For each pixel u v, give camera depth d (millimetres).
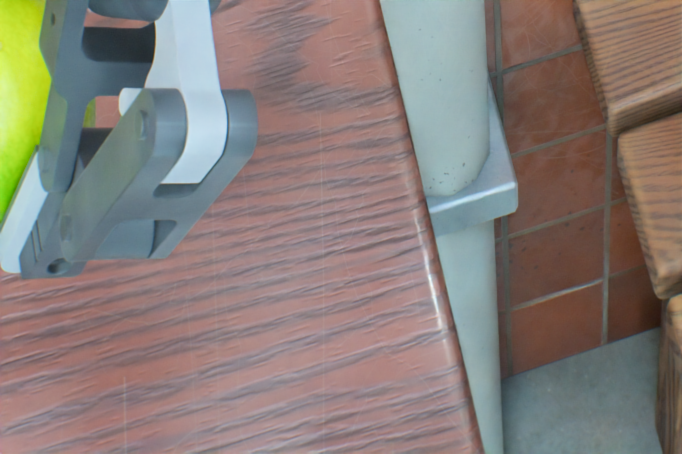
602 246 1374
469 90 1091
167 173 415
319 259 568
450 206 1143
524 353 1437
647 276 1416
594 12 1095
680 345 994
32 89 483
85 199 435
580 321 1430
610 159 1308
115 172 420
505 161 1153
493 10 1175
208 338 557
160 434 544
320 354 553
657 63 1076
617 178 1325
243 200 579
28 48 485
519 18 1186
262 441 541
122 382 552
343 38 606
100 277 569
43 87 485
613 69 1076
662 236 1023
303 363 552
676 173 1041
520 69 1219
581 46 1221
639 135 1054
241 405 547
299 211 576
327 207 577
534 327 1418
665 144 1050
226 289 565
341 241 571
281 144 588
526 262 1360
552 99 1248
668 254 1017
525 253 1353
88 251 439
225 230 575
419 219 573
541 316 1411
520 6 1179
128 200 421
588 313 1426
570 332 1436
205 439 542
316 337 556
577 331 1438
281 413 545
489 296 1244
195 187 425
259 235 573
